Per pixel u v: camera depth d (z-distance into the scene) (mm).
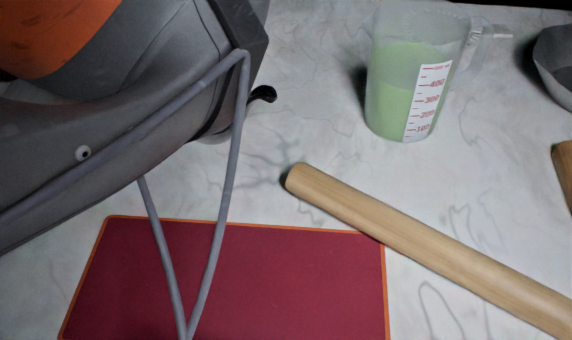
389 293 447
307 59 677
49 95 620
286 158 555
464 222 500
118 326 420
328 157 557
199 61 220
